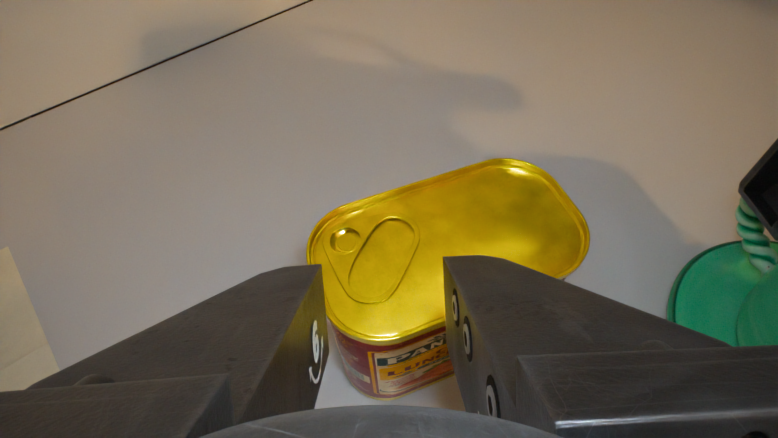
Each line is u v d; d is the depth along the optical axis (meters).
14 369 0.227
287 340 0.081
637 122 0.323
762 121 0.323
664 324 0.074
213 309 0.094
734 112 0.328
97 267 0.259
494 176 0.190
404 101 0.336
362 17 0.397
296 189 0.290
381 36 0.381
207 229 0.273
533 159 0.304
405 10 0.402
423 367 0.190
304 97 0.339
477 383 0.080
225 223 0.276
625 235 0.270
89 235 0.271
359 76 0.352
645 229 0.272
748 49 0.369
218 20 0.370
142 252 0.265
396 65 0.359
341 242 0.172
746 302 0.213
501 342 0.071
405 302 0.159
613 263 0.259
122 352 0.076
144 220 0.277
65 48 0.315
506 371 0.062
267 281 0.111
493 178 0.190
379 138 0.315
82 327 0.239
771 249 0.221
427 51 0.369
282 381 0.075
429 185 0.188
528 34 0.382
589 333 0.072
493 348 0.069
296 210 0.281
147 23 0.338
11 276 0.256
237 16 0.378
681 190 0.288
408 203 0.183
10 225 0.276
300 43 0.376
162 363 0.071
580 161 0.302
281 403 0.074
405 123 0.323
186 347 0.076
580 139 0.314
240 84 0.348
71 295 0.249
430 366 0.193
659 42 0.375
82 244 0.268
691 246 0.265
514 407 0.054
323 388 0.221
